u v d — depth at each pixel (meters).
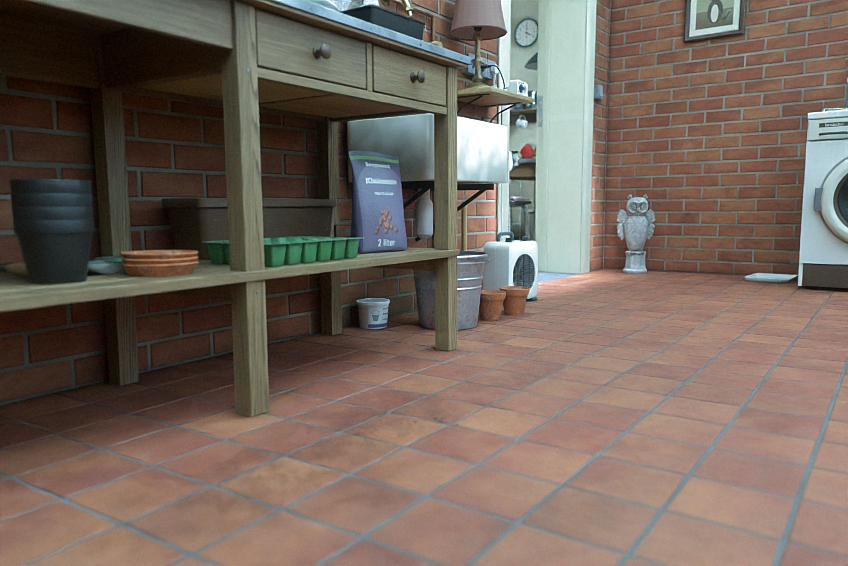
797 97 3.862
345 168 2.396
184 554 0.860
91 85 1.574
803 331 2.319
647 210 4.382
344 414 1.421
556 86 4.227
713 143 4.125
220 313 1.988
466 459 1.165
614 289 3.469
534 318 2.599
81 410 1.470
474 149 2.342
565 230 4.284
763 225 4.019
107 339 1.676
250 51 1.347
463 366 1.834
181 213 1.700
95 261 1.445
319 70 1.513
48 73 1.496
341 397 1.546
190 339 1.909
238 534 0.909
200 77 1.492
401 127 2.216
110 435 1.308
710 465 1.138
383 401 1.512
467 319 2.374
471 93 2.790
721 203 4.133
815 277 3.372
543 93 4.279
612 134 4.461
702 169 4.177
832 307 2.831
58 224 1.147
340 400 1.523
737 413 1.422
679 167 4.247
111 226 1.621
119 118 1.622
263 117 2.078
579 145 4.180
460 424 1.350
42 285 1.154
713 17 4.055
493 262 2.950
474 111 3.093
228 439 1.280
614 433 1.294
